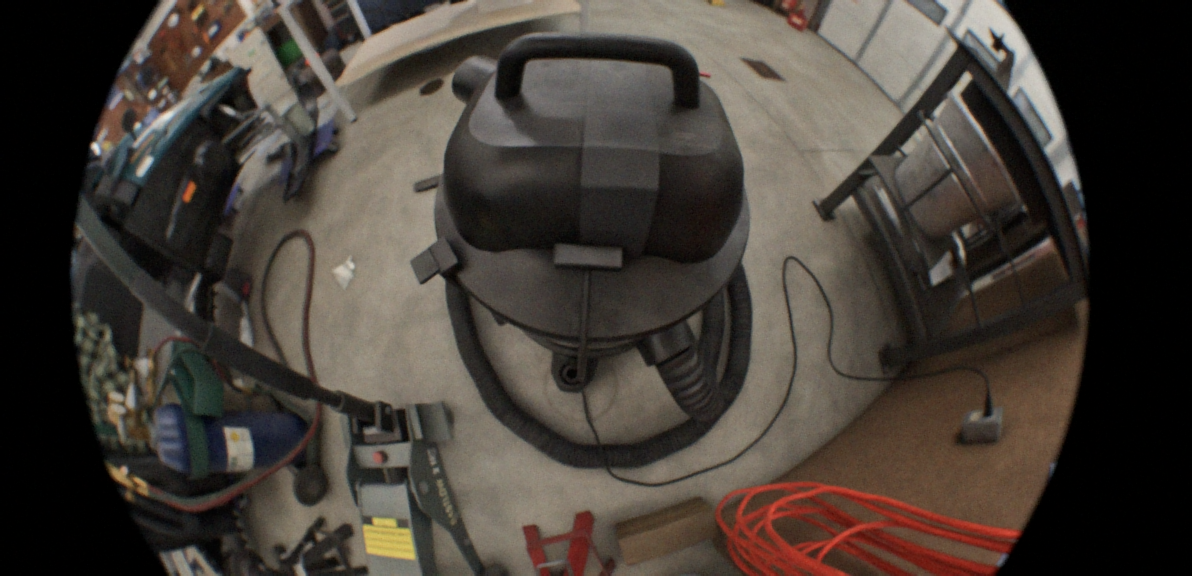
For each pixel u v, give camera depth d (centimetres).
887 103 138.0
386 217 82.6
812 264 75.5
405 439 53.6
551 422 62.2
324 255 78.4
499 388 60.9
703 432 55.8
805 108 108.0
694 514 46.4
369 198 86.0
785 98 109.4
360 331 69.3
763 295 72.2
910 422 34.2
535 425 57.7
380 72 125.8
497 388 60.5
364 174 90.7
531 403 63.8
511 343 68.7
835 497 32.5
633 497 55.4
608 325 26.7
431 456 52.0
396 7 112.2
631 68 23.5
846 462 41.1
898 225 56.8
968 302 49.7
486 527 52.0
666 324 26.8
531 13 97.3
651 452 54.5
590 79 22.6
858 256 76.7
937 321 46.3
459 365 66.7
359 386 63.7
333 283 74.6
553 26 132.5
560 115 21.0
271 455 36.2
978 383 19.1
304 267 77.0
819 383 62.6
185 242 31.1
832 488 23.5
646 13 145.4
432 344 68.5
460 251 29.4
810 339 67.3
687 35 131.1
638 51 17.0
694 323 69.9
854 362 63.7
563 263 24.1
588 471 58.0
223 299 72.4
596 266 24.1
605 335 26.5
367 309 71.6
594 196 20.5
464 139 20.9
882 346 64.6
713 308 65.6
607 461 54.1
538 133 20.3
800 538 27.8
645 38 16.5
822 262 75.7
